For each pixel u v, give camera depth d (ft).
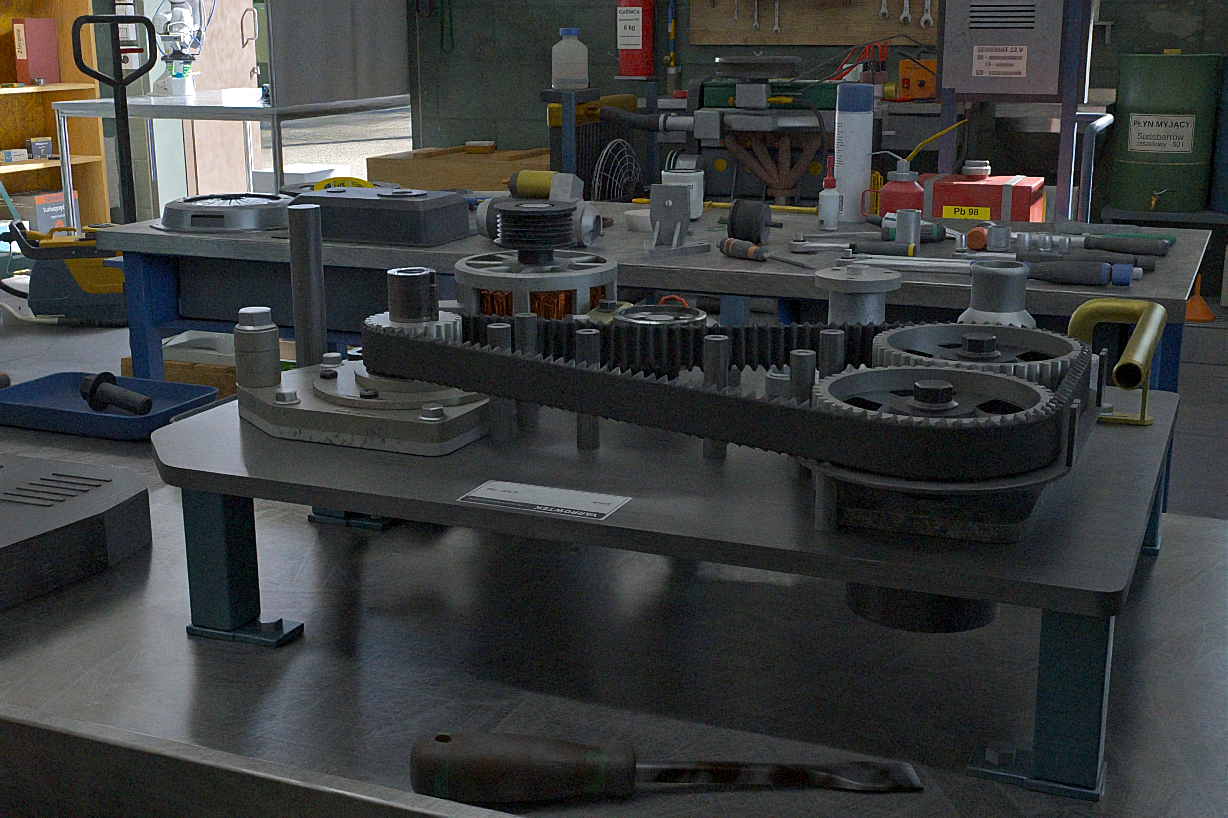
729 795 2.355
